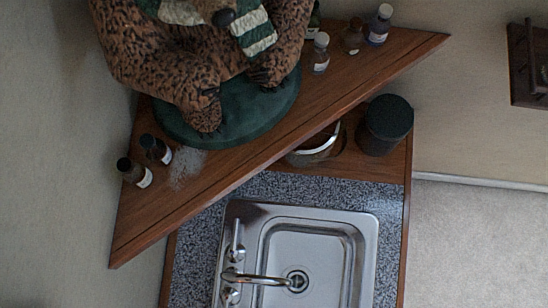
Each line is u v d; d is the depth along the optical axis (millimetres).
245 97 779
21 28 427
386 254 1137
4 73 410
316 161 1059
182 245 1140
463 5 754
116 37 479
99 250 702
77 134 588
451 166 1768
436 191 1962
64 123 548
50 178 526
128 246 751
